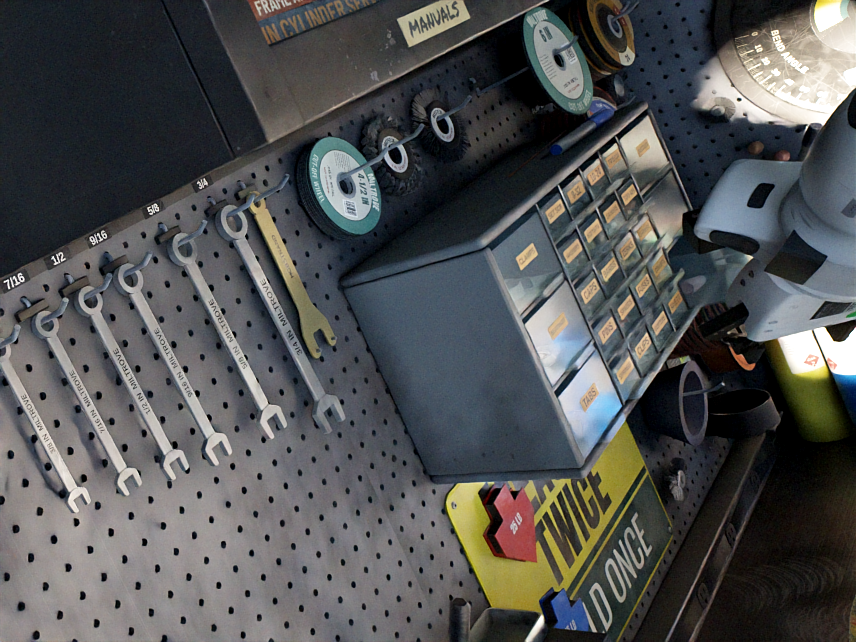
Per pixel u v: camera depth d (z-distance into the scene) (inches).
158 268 30.25
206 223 29.04
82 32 18.25
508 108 46.95
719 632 43.29
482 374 32.45
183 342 30.20
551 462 31.86
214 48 15.92
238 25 16.05
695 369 47.96
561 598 38.80
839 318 25.85
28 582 24.94
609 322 34.70
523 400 31.66
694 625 43.59
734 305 27.25
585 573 41.51
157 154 18.11
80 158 19.97
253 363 31.93
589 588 41.44
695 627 43.61
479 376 32.58
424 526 35.58
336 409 32.58
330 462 33.18
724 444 53.75
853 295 22.78
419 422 35.49
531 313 35.21
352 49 18.05
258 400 30.52
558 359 33.44
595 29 43.57
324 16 20.86
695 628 43.59
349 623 32.21
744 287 26.17
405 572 34.32
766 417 49.30
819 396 52.66
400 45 19.14
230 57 15.79
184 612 27.84
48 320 26.18
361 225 35.43
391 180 38.02
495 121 45.85
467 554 36.65
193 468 29.28
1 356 25.52
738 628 42.96
